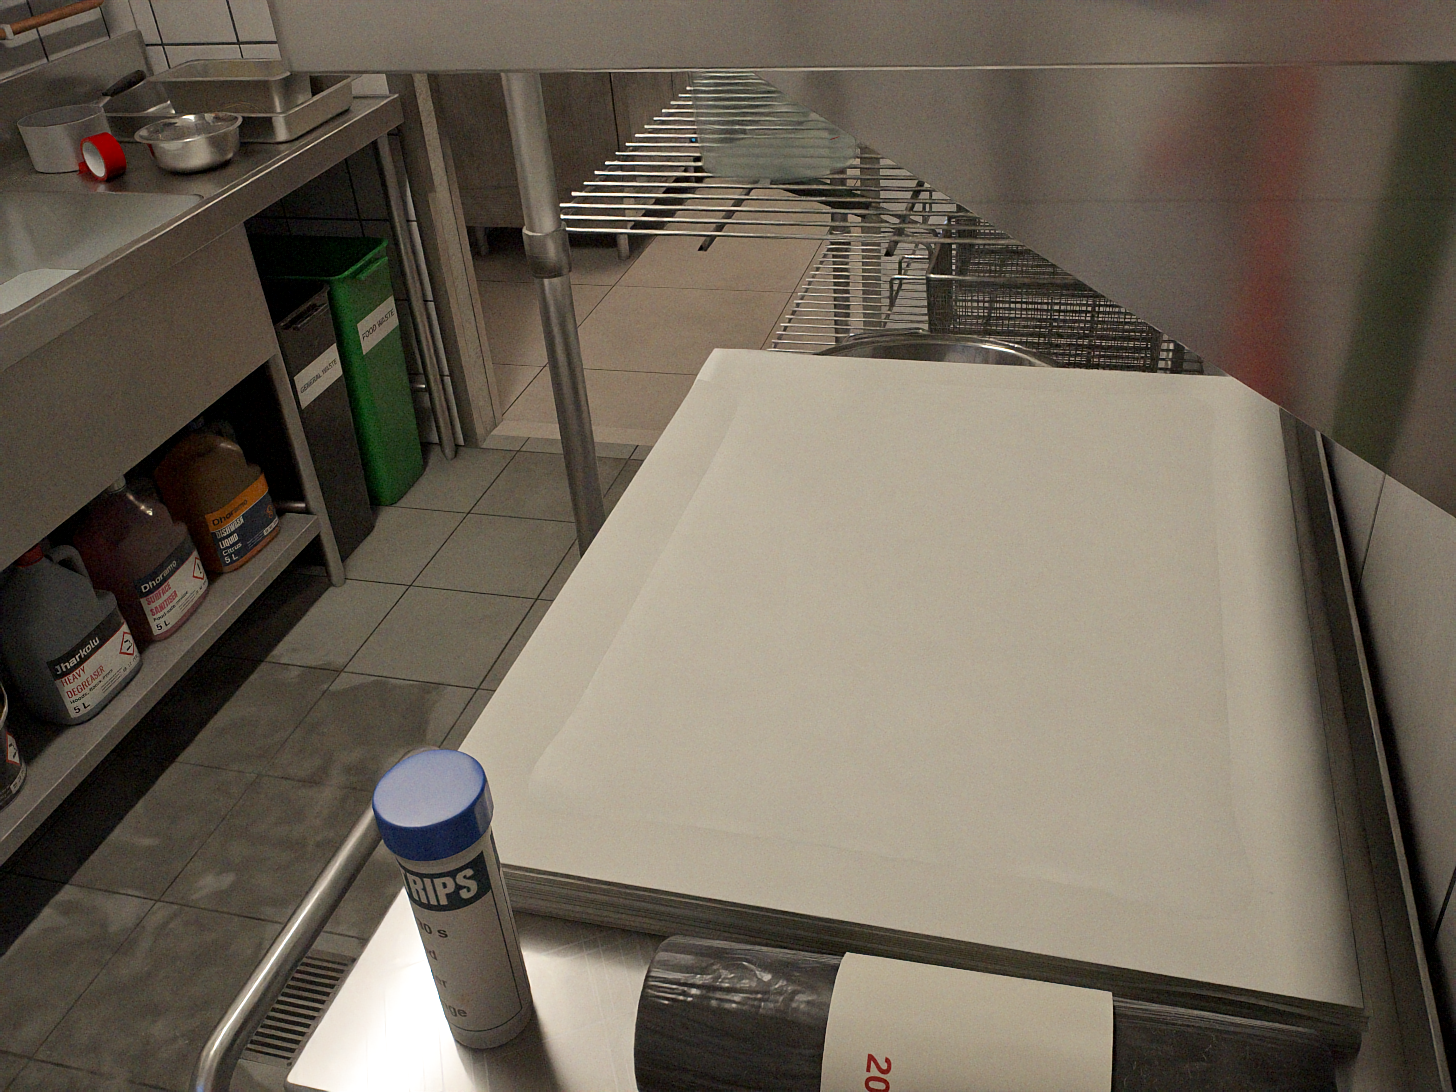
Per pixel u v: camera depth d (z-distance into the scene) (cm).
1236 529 62.3
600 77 404.9
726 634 58.2
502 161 429.6
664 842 48.1
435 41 21.8
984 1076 36.6
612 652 57.8
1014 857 46.1
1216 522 62.9
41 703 220.5
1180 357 181.8
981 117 27.8
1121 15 18.8
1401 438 29.2
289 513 277.2
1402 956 42.6
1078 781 49.0
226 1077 81.5
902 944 44.4
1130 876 45.0
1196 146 27.0
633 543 65.2
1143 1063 36.1
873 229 276.5
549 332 91.7
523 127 83.7
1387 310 27.8
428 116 298.5
